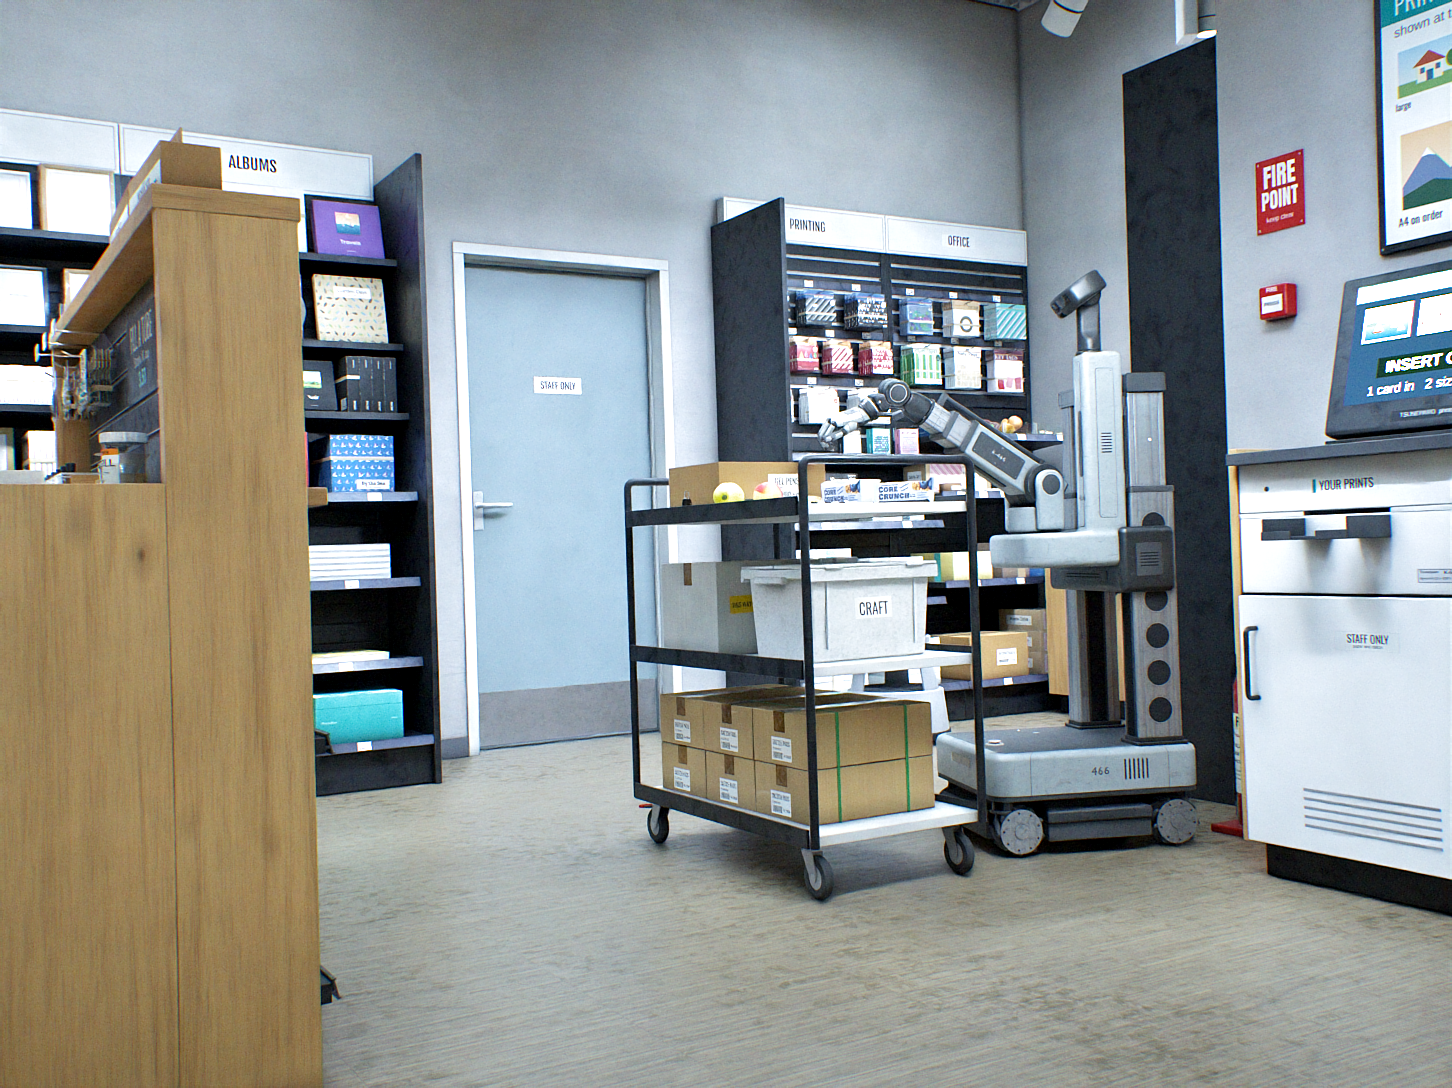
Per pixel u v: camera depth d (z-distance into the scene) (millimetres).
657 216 6220
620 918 3102
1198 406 4239
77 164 4964
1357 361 3450
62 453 3318
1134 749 3620
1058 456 7134
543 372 6049
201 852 2066
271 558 2125
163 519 2050
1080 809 3589
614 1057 2254
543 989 2617
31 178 4899
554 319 6081
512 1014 2483
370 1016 2503
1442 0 3436
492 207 5826
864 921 3010
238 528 2102
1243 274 3965
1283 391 3861
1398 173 3538
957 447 3725
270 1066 2110
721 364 6301
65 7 5033
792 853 3698
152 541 2042
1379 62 3578
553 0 5990
